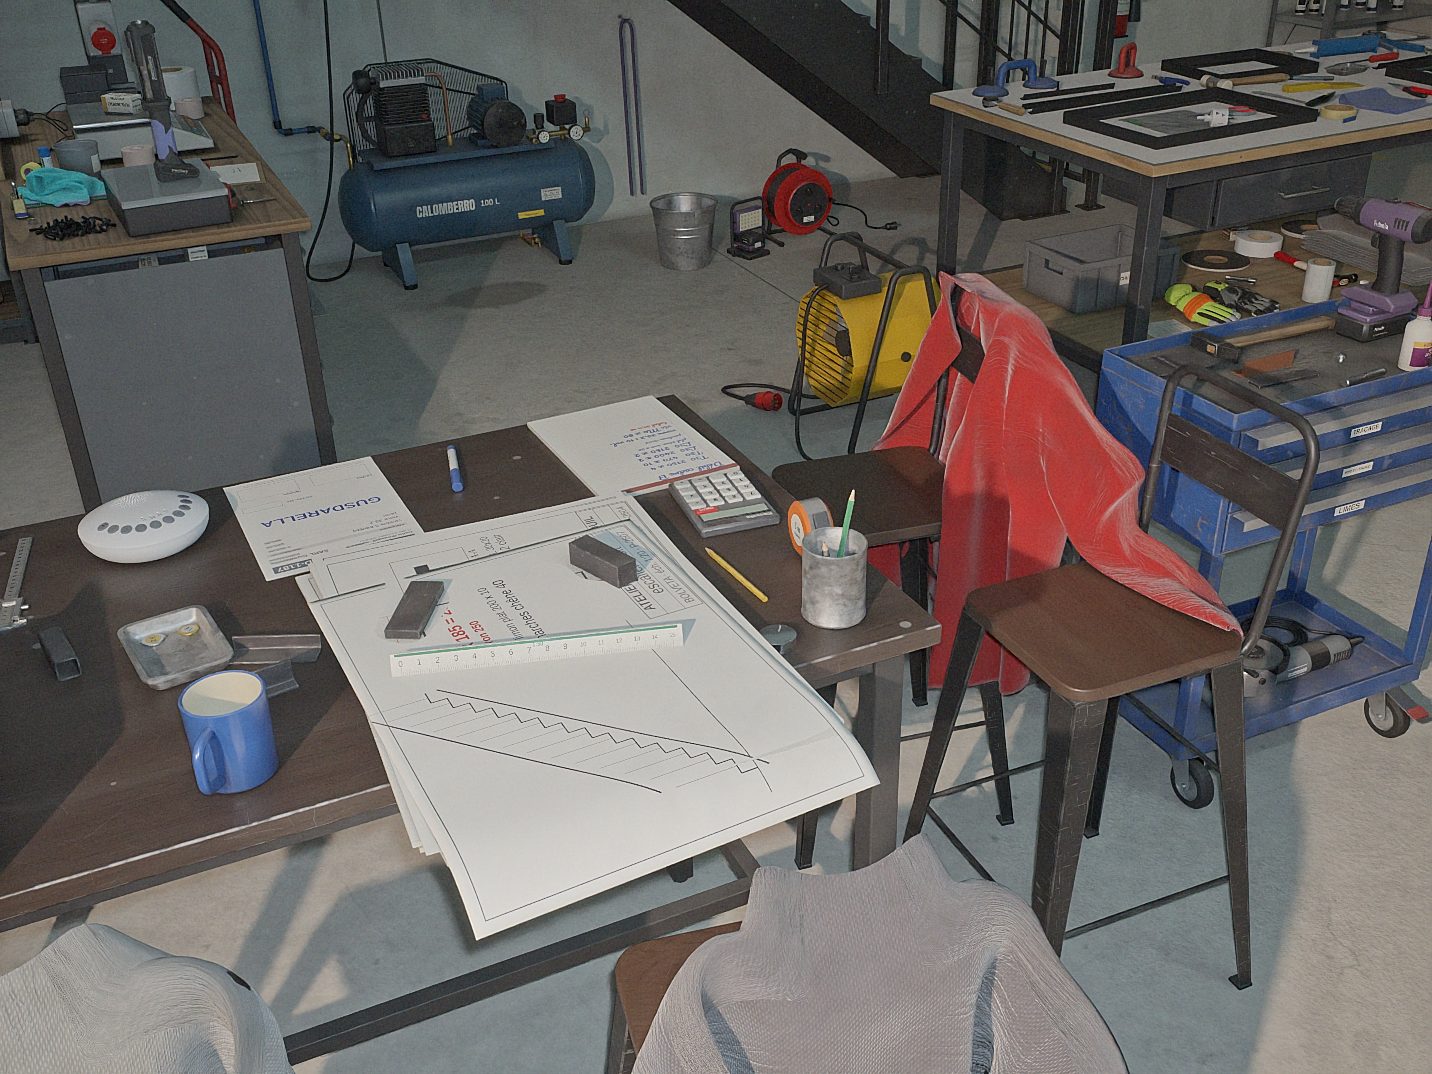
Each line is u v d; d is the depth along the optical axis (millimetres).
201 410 3453
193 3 5443
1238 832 2268
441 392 4781
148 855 1341
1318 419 2457
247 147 3974
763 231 6032
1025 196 6342
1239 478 2140
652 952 1607
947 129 4728
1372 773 2893
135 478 3456
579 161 5855
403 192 5589
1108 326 4532
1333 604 3459
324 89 5769
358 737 1492
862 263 4386
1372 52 5069
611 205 6502
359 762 1454
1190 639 2141
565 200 5868
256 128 5723
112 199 3357
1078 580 2301
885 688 1702
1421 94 4407
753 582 1750
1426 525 3793
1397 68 4664
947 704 2363
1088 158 4118
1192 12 7415
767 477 2006
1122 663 2089
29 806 1408
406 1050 2333
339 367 5005
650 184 6539
